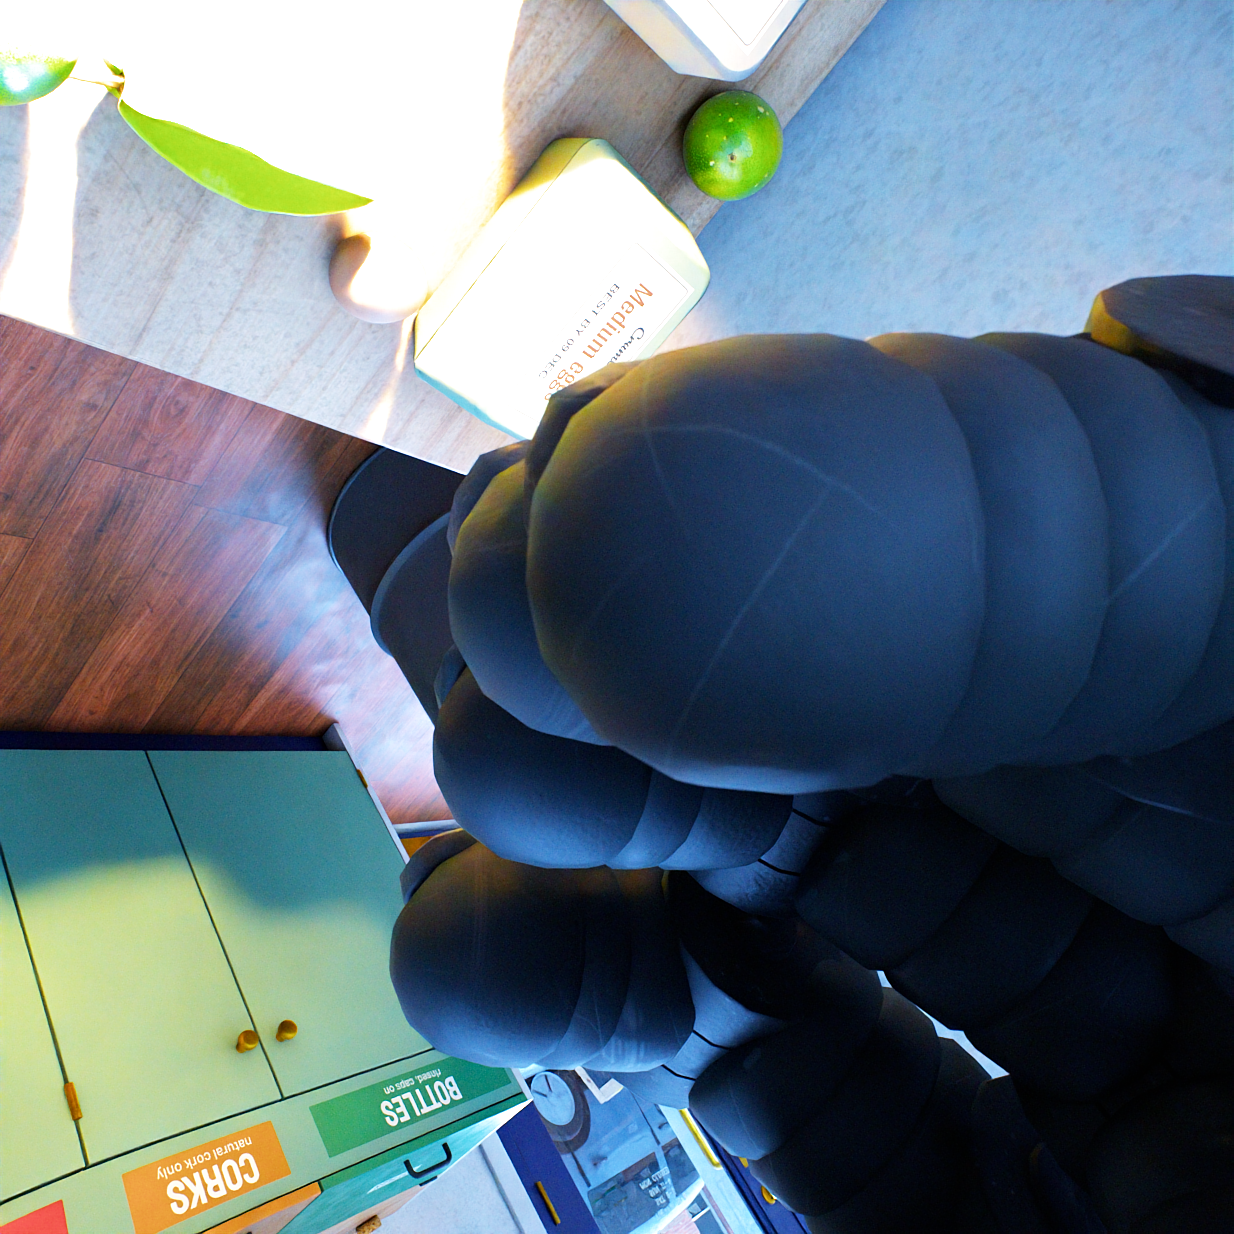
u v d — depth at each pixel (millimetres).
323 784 2099
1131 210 483
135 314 452
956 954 54
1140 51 490
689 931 64
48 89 324
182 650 1821
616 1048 62
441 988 58
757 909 62
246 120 371
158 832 1725
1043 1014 53
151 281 445
